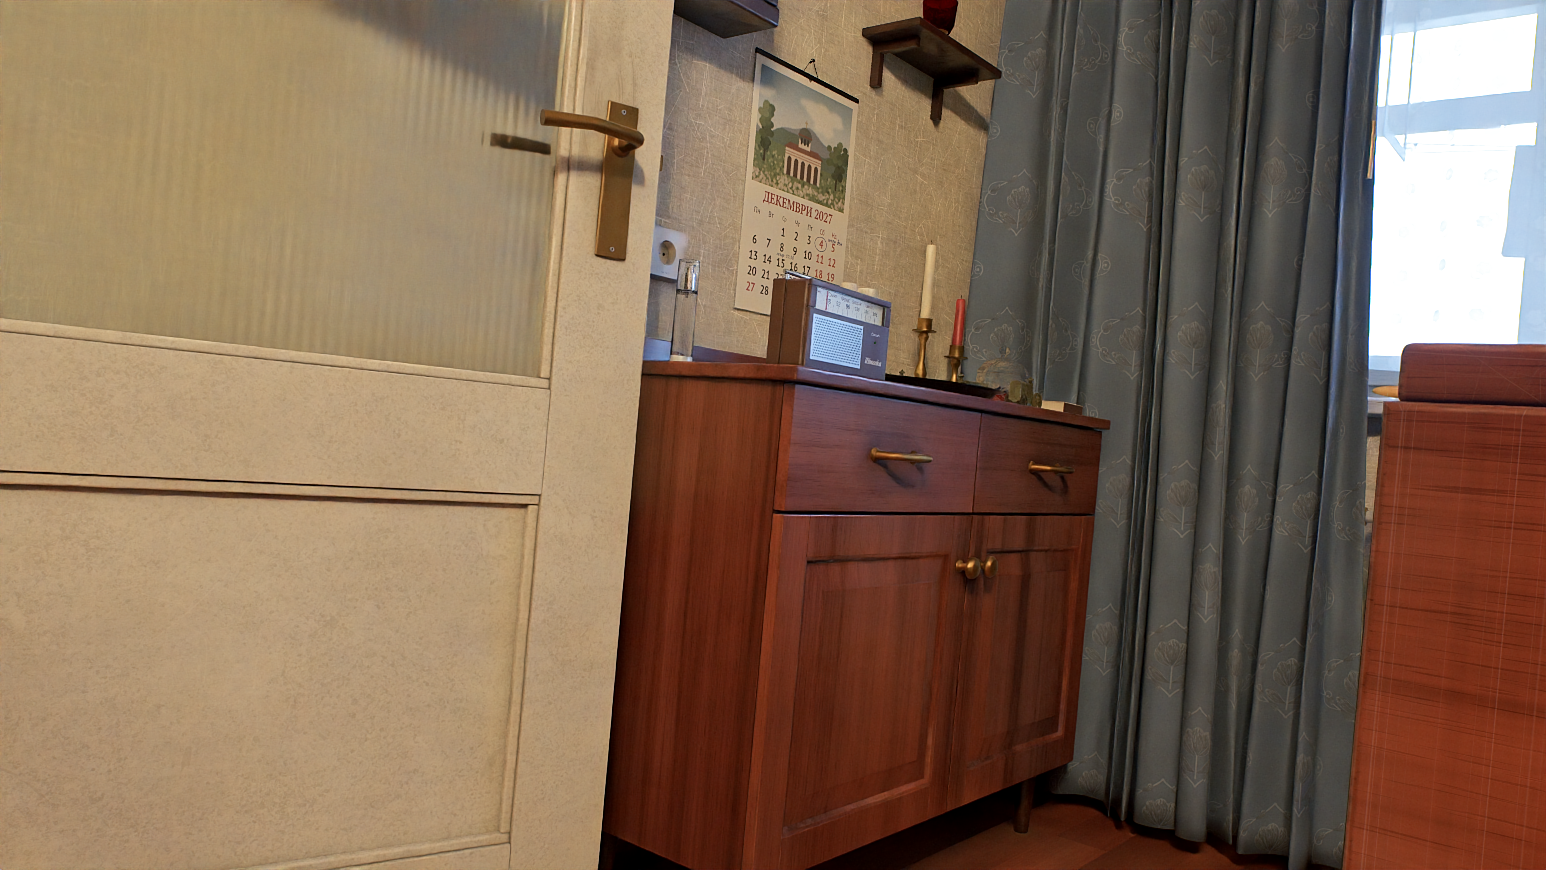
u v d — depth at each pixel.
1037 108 2.372
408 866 1.189
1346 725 1.940
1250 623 2.025
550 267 1.252
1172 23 2.111
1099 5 2.277
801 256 1.997
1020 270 2.358
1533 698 0.277
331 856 1.151
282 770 1.122
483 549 1.233
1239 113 2.027
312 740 1.137
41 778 1.001
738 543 1.412
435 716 1.211
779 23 1.912
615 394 1.303
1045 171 2.287
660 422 1.512
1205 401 2.107
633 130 1.229
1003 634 1.854
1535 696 0.277
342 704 1.153
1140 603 2.097
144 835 1.052
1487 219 1.897
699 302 1.806
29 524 0.985
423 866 1.199
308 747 1.135
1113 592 2.226
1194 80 2.094
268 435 1.084
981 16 2.435
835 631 1.476
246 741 1.100
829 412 1.429
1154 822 2.074
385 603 1.173
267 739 1.112
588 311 1.277
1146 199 2.219
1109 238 2.205
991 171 2.390
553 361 1.256
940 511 1.663
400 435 1.159
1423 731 0.292
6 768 0.985
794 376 1.354
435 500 1.190
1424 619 0.293
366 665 1.165
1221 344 2.033
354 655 1.157
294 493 1.105
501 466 1.226
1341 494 1.969
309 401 1.105
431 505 1.196
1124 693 2.174
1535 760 0.276
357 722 1.163
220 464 1.061
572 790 1.298
